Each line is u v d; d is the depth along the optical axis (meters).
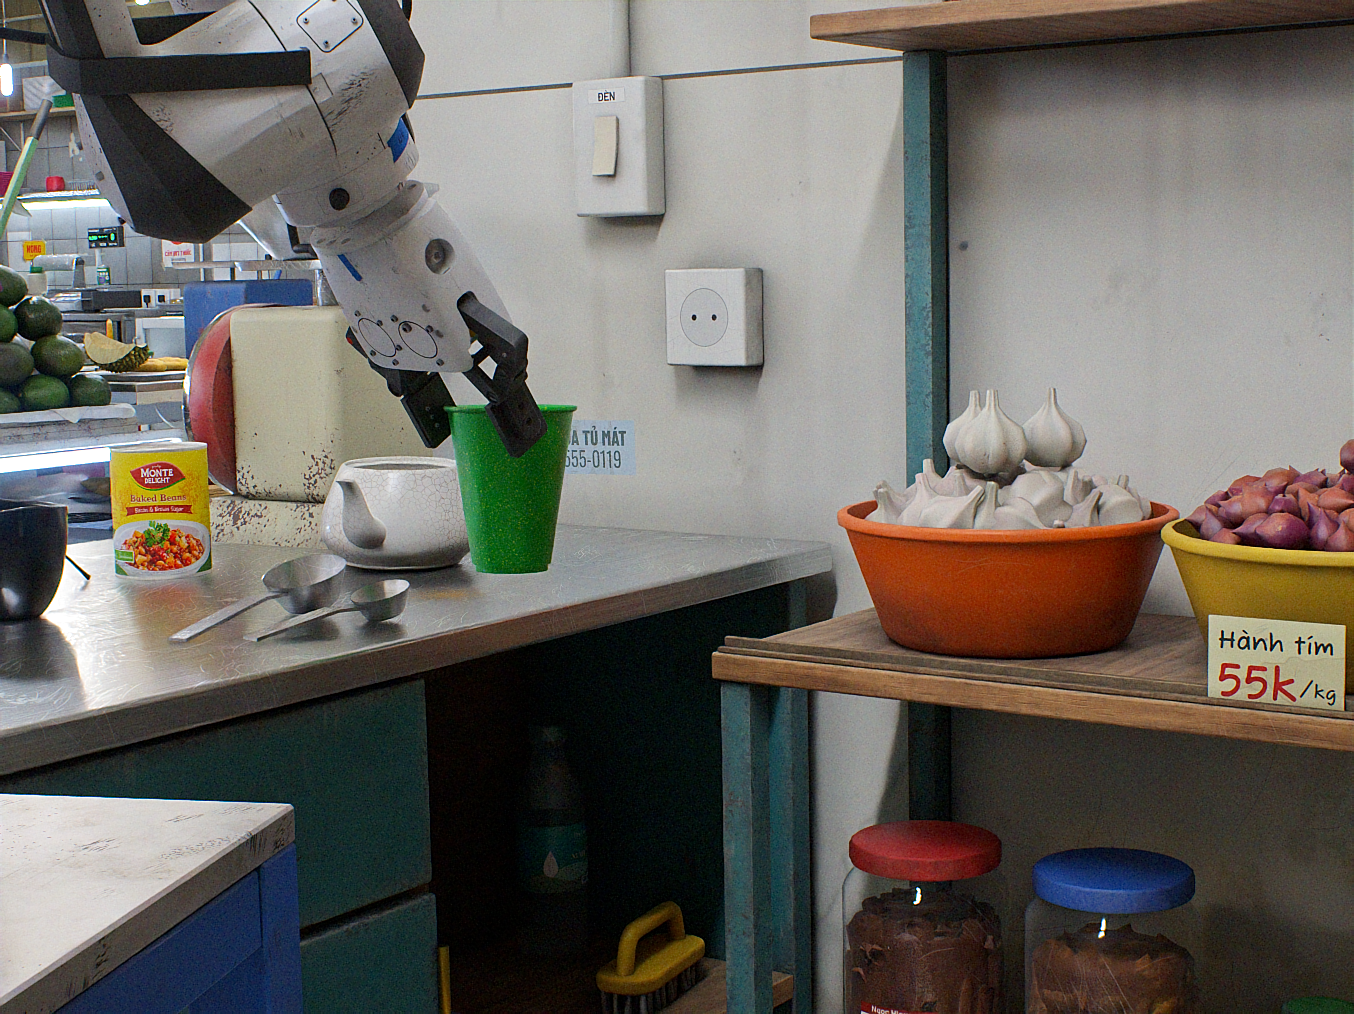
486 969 1.859
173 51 1.086
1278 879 1.633
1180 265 1.628
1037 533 1.429
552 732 1.867
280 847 0.866
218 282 5.474
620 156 1.881
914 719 1.762
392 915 1.385
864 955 1.572
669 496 1.928
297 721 1.310
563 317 1.977
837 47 1.780
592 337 1.960
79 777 1.175
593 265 1.951
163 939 0.765
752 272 1.829
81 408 4.835
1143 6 1.446
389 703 1.377
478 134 2.013
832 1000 1.883
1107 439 1.677
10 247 11.968
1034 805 1.748
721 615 1.835
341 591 1.588
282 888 0.869
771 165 1.829
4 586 1.464
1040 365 1.704
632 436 1.943
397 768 1.386
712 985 1.807
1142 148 1.635
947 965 1.544
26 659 1.333
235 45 1.083
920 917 1.574
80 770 1.176
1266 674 1.303
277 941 0.863
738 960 1.552
